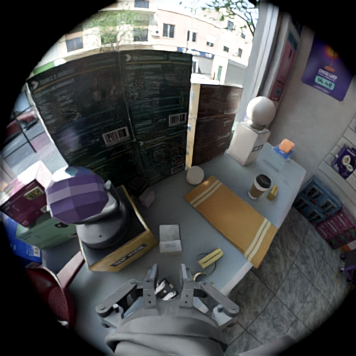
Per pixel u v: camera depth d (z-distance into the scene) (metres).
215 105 0.381
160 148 0.382
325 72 0.439
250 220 0.405
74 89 0.134
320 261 0.694
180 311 0.069
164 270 0.285
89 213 0.138
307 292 0.533
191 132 0.434
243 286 0.639
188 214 0.409
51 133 0.147
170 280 0.266
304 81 0.633
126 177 0.365
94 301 0.186
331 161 0.707
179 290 0.246
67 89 0.124
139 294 0.100
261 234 0.370
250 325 0.444
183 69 0.243
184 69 0.244
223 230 0.373
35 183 0.153
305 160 0.964
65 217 0.112
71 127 0.174
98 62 0.130
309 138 0.848
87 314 0.153
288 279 0.640
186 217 0.401
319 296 0.475
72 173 0.123
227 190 0.489
